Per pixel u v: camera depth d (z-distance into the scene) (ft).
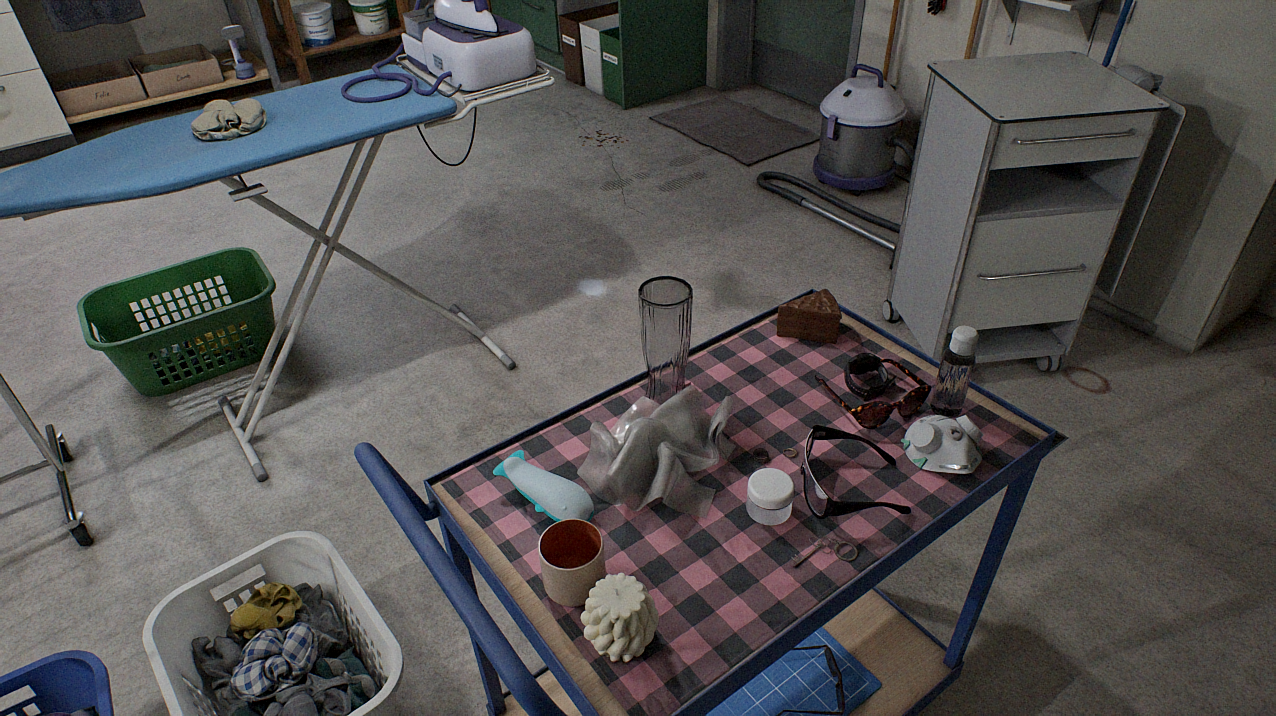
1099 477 7.277
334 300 9.924
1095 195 7.266
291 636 5.412
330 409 8.335
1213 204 7.741
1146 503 7.026
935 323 7.988
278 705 5.090
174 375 8.689
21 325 9.711
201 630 5.752
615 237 10.913
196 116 6.825
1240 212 7.583
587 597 3.266
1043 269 7.494
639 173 12.422
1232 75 7.212
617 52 13.984
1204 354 8.588
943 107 7.386
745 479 3.836
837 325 4.537
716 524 3.629
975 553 6.669
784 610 3.271
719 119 13.915
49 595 6.630
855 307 9.462
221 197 12.226
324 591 6.132
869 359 4.305
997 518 4.404
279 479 7.577
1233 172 7.501
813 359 4.530
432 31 7.104
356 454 3.305
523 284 10.073
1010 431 4.033
